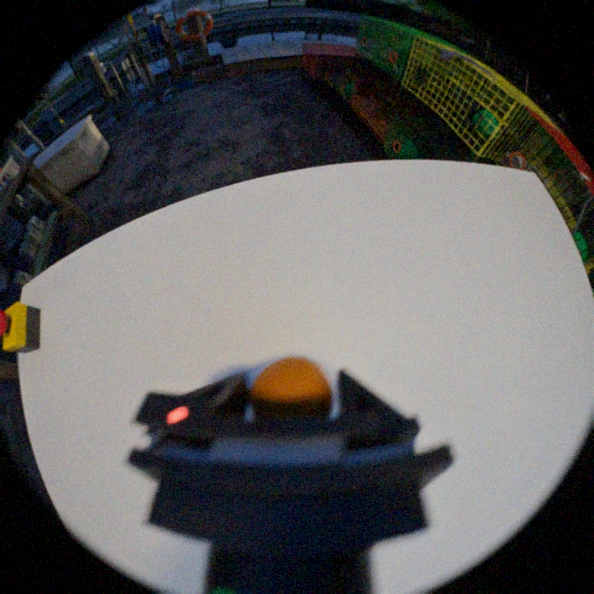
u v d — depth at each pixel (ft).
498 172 0.975
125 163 5.014
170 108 5.929
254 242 0.786
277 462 0.175
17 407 2.756
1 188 1.650
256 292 0.734
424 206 0.843
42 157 3.307
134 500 0.493
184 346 0.683
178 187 4.536
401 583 0.340
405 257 0.770
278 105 5.554
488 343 0.671
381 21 1.877
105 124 6.246
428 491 0.518
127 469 0.537
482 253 0.783
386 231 0.800
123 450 0.561
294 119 5.265
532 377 0.612
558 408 0.537
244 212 0.824
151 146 5.163
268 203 0.835
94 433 0.568
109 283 0.748
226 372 0.661
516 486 0.447
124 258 0.779
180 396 0.240
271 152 4.795
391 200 0.846
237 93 5.960
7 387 2.879
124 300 0.727
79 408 0.592
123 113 6.360
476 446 0.554
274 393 0.333
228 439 0.199
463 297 0.725
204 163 4.727
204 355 0.675
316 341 0.689
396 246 0.782
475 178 0.928
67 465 0.493
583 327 0.655
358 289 0.735
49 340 0.669
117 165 5.028
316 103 5.601
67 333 0.683
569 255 0.812
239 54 6.338
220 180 4.544
